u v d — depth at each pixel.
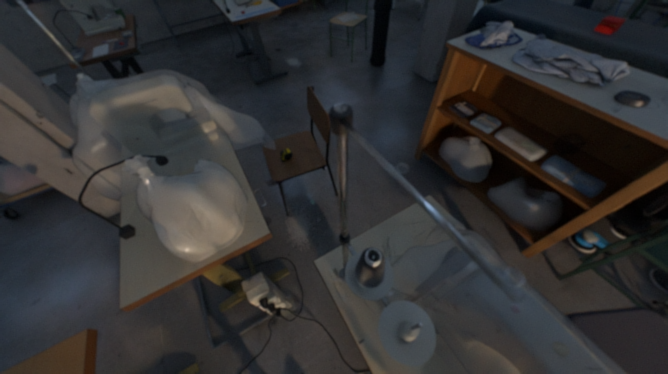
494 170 1.791
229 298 1.452
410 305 0.455
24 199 1.970
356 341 0.686
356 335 0.695
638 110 0.896
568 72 1.047
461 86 1.669
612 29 1.622
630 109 0.903
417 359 0.404
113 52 2.144
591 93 0.978
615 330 0.863
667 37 1.567
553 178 1.214
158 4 3.935
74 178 1.620
